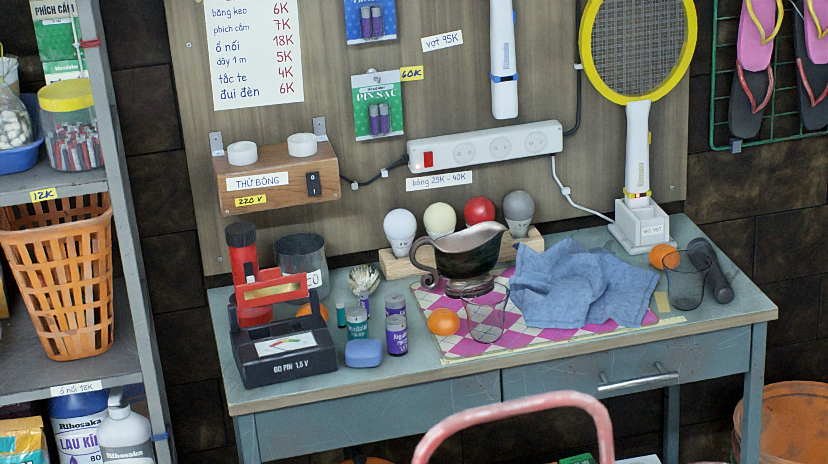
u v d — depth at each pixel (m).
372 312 2.251
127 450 2.130
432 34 2.251
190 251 2.343
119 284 2.293
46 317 2.017
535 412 2.651
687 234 2.436
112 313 2.071
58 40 2.003
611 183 2.447
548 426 2.673
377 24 2.170
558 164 2.407
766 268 2.631
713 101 2.432
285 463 2.571
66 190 1.888
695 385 2.714
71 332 2.041
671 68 2.377
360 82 2.217
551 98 2.349
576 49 2.321
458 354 2.103
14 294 2.285
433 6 2.230
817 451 2.748
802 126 2.515
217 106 2.218
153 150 2.251
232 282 2.384
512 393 2.144
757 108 2.405
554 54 2.316
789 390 2.718
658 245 2.323
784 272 2.645
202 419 2.489
